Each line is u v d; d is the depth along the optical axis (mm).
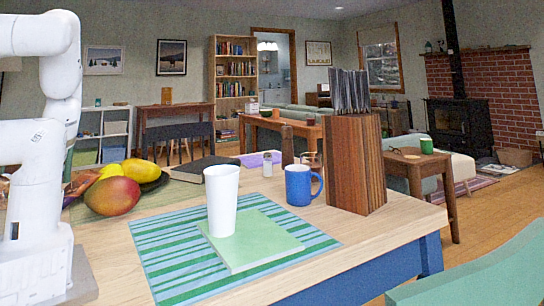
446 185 2152
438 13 5359
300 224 789
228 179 731
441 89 5191
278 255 644
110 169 1030
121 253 678
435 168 2107
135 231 774
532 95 4147
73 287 545
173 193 1024
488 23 4686
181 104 4855
